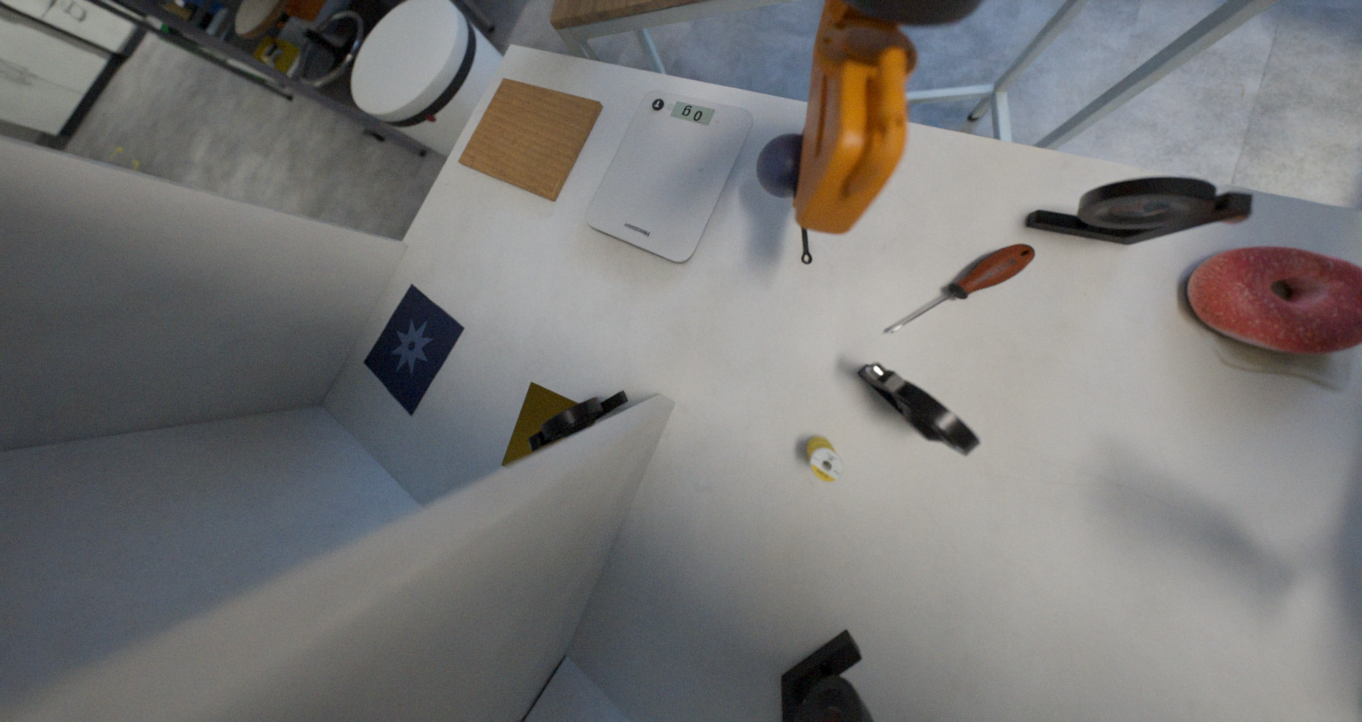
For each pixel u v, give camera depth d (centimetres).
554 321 41.6
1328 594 21.3
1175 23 93.4
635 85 46.5
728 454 32.8
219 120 244.3
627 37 150.1
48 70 302.3
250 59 113.6
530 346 41.8
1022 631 24.6
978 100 103.1
